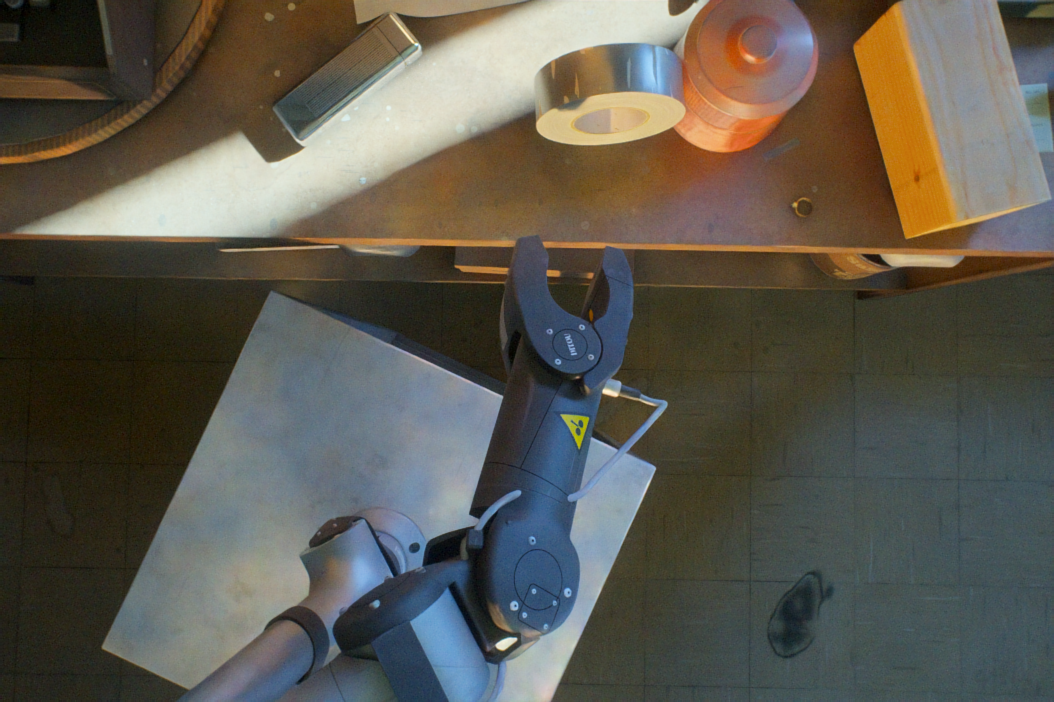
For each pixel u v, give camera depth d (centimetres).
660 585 154.9
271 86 72.2
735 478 155.8
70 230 71.7
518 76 72.2
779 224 71.5
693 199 71.7
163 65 68.5
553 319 47.6
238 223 71.7
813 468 155.9
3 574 155.3
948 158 62.8
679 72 61.8
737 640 154.4
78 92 65.4
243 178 71.9
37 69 62.2
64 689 154.3
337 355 76.0
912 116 65.0
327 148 72.0
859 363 156.8
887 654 154.2
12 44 67.2
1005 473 155.8
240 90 72.2
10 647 154.7
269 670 49.5
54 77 62.3
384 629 35.5
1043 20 72.4
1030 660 154.1
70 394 156.9
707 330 157.2
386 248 79.3
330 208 71.7
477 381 141.9
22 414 156.7
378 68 69.7
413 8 71.9
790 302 157.4
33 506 155.9
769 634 154.4
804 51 62.4
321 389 75.8
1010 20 72.4
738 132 66.7
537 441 44.2
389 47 69.8
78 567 155.3
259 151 72.0
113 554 155.4
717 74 62.3
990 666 154.1
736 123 64.6
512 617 38.7
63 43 67.2
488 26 72.5
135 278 157.9
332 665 36.2
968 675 154.0
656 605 154.7
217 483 75.4
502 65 72.3
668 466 156.0
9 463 156.3
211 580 75.0
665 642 154.4
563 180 71.8
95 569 155.3
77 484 156.1
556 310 48.0
